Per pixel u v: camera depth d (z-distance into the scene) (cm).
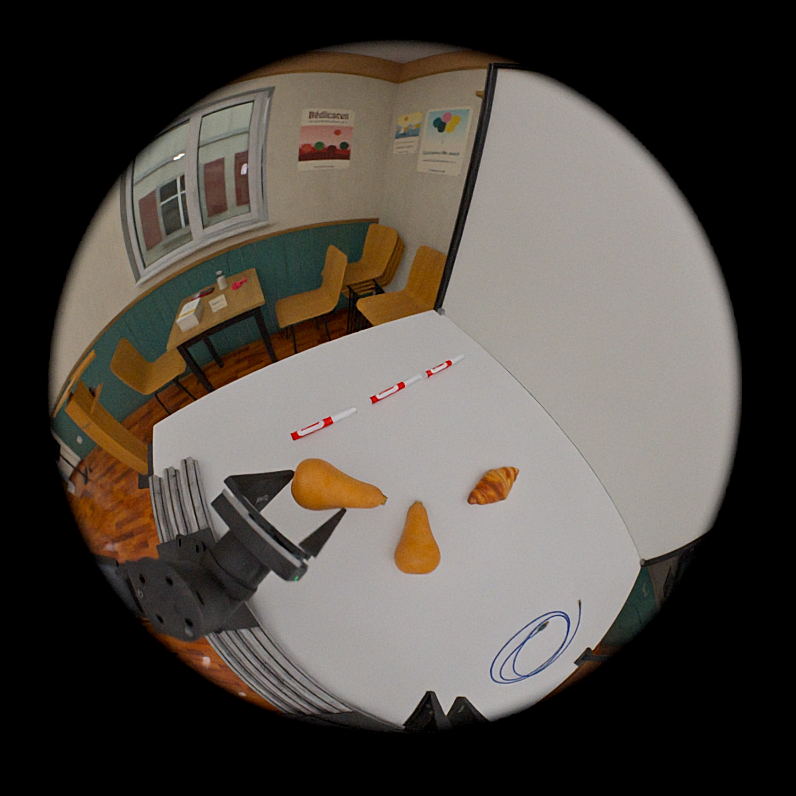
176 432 31.7
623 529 25.9
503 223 36.5
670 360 15.2
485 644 15.2
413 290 145.6
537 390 49.2
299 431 36.7
